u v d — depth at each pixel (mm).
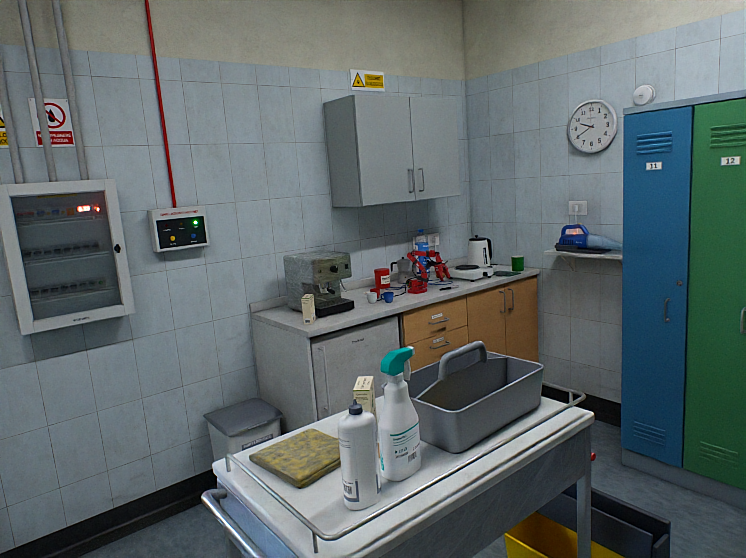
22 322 2126
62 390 2364
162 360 2625
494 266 3727
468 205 3904
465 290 3067
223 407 2848
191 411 2740
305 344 2461
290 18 2888
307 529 984
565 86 3184
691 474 2503
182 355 2685
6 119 2102
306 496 1088
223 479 1204
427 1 3484
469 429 1215
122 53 2393
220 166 2719
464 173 3847
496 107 3595
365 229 3334
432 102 3182
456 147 3344
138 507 2617
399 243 3520
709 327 2319
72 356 2376
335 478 1147
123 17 2382
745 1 2435
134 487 2596
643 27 2793
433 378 1485
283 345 2640
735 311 2230
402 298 2951
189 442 2749
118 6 2366
